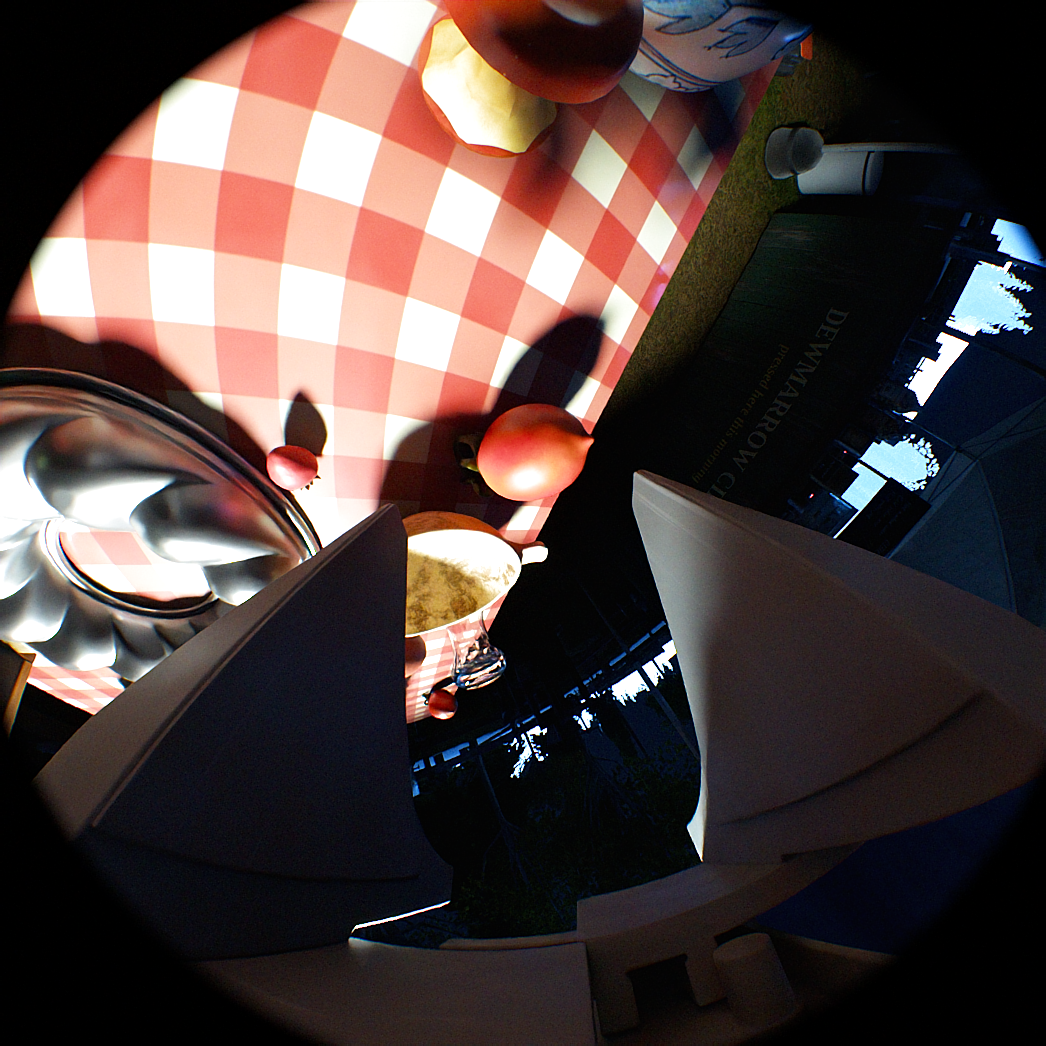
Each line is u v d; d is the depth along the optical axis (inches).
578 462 4.86
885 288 19.49
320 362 3.58
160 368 2.07
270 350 3.01
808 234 26.26
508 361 5.27
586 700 108.72
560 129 2.35
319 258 2.56
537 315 4.82
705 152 3.00
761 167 22.88
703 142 2.82
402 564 2.50
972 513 37.80
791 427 36.43
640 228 4.12
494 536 5.98
